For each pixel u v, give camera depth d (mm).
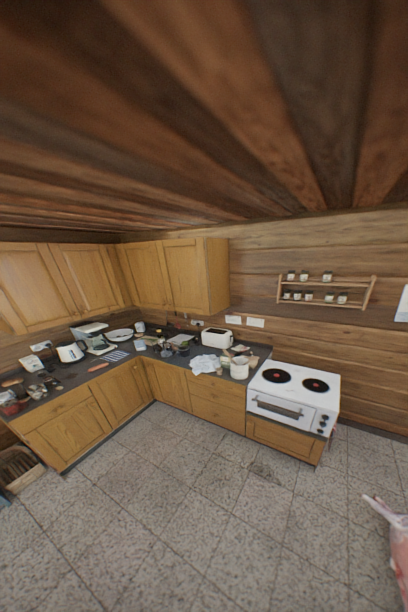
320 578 975
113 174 545
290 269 1382
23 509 1286
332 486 1352
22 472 1493
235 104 294
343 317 1373
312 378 1346
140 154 429
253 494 1323
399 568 938
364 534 1120
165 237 1735
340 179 643
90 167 496
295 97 292
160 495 1335
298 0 179
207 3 174
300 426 1252
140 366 1792
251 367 1479
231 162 495
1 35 193
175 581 981
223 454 1592
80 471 1503
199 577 991
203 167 505
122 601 930
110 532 1164
